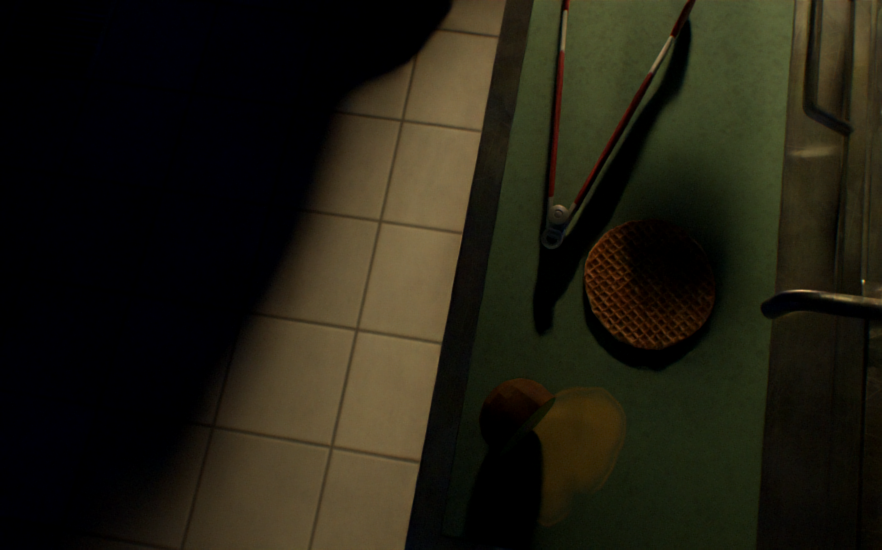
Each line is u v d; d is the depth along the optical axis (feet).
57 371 5.573
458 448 2.317
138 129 6.079
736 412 2.311
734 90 2.599
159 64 6.231
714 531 2.222
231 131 6.039
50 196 5.954
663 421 2.313
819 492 2.239
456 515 2.264
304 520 5.217
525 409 2.156
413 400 5.406
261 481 5.300
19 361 5.606
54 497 5.330
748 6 2.684
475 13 6.235
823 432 2.284
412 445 5.322
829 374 2.321
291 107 6.074
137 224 5.859
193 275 5.728
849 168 2.415
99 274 5.762
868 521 2.187
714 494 2.250
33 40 6.501
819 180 2.499
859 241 2.350
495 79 2.649
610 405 2.330
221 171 5.949
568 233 2.486
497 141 2.585
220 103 6.111
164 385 5.511
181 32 6.304
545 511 2.255
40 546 5.245
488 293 2.444
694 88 2.608
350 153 5.944
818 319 2.376
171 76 6.196
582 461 2.289
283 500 5.259
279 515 5.233
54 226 5.884
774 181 2.505
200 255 5.769
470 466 2.301
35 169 6.022
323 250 5.738
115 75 6.221
